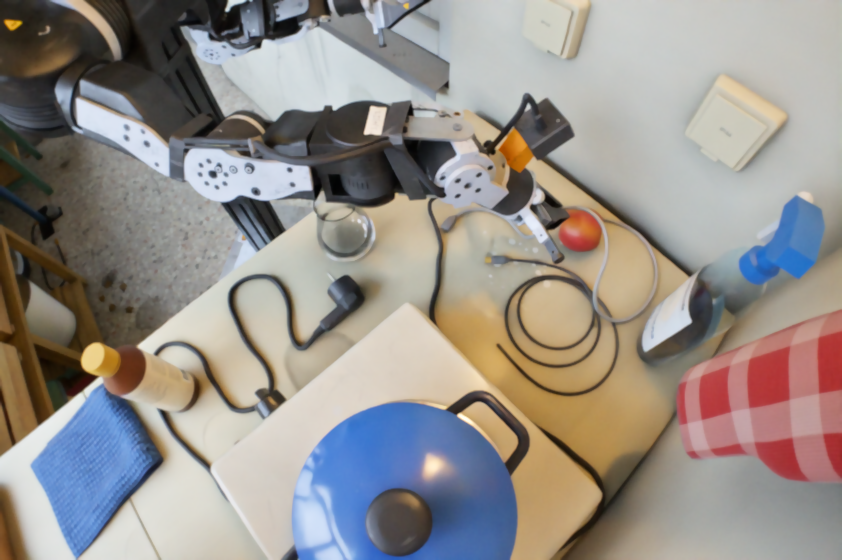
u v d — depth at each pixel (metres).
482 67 0.631
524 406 0.458
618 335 0.494
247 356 0.494
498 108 0.668
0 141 1.832
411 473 0.256
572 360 0.482
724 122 0.361
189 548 0.385
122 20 0.346
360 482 0.255
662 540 0.265
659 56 0.396
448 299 0.525
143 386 0.368
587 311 0.511
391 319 0.433
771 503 0.201
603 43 0.440
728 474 0.260
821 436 0.154
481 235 0.569
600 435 0.438
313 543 0.244
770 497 0.206
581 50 0.471
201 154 0.325
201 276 1.524
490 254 0.555
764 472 0.227
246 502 0.346
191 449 0.435
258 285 0.541
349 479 0.258
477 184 0.344
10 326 0.934
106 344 1.392
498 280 0.536
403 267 0.549
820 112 0.302
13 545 0.379
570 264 0.544
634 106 0.464
